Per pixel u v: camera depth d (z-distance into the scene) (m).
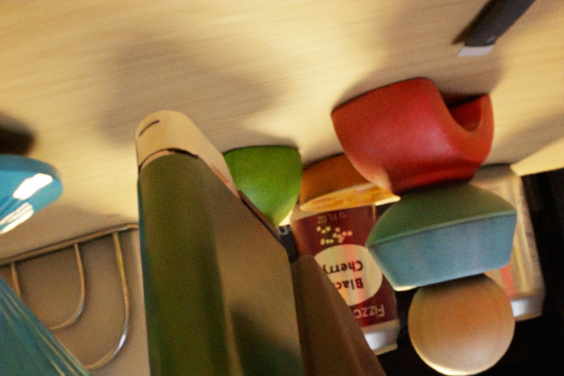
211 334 0.076
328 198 0.423
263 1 0.181
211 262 0.086
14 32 0.165
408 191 0.306
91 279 0.497
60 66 0.194
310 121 0.316
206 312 0.078
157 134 0.106
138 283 0.484
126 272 0.487
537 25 0.236
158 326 0.079
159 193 0.095
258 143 0.337
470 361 0.296
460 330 0.291
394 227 0.293
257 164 0.341
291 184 0.357
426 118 0.279
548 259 7.669
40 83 0.203
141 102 0.242
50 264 0.509
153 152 0.103
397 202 0.307
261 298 0.094
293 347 0.095
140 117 0.259
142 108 0.249
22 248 0.487
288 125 0.315
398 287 0.308
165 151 0.102
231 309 0.082
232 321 0.080
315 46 0.223
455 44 0.244
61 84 0.208
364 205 0.515
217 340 0.076
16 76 0.193
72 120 0.244
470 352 0.293
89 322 0.499
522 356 10.071
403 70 0.265
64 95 0.218
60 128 0.250
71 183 0.335
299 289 0.092
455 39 0.239
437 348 0.298
